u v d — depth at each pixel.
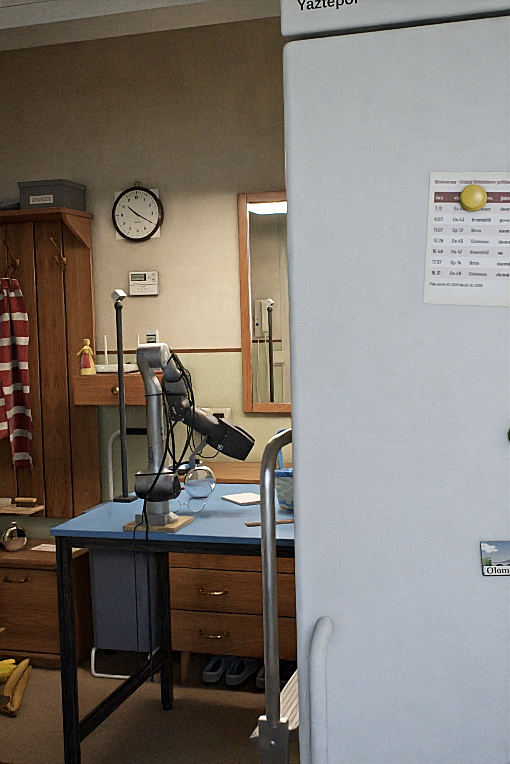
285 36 1.092
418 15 1.041
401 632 1.092
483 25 1.018
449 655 1.078
